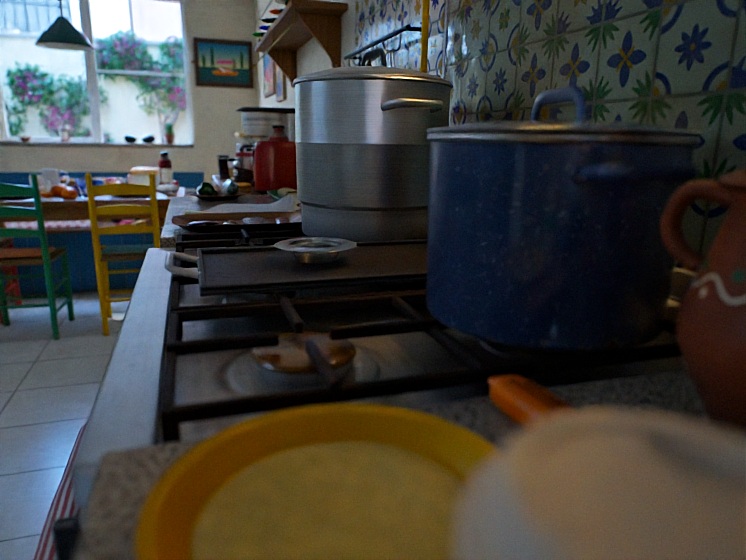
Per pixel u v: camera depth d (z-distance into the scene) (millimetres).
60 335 3103
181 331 580
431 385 430
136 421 406
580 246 438
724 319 319
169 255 708
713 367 327
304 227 1006
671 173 397
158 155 4297
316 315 684
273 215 1301
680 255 389
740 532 110
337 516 269
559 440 143
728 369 317
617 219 434
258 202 1662
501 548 115
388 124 878
